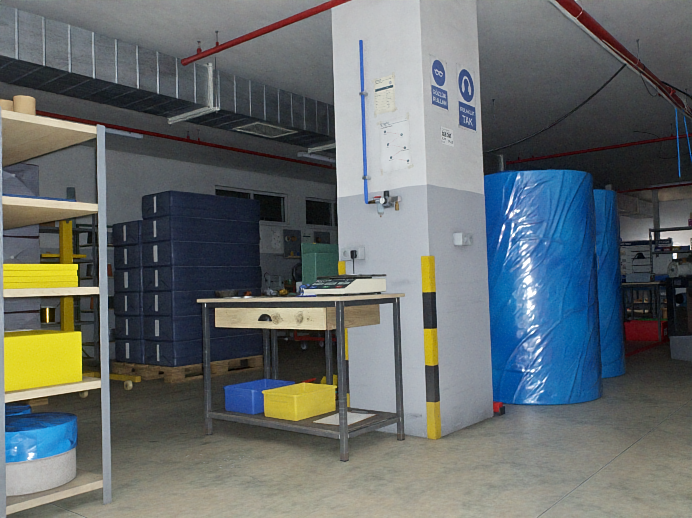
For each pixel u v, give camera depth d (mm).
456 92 3858
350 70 3885
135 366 6258
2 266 2323
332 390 3643
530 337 4345
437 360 3528
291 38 4720
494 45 4990
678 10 4432
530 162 10073
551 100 6588
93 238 7503
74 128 2567
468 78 3985
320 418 3454
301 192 11008
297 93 6075
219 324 3700
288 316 3352
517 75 5744
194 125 7139
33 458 2435
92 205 2611
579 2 4255
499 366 4440
